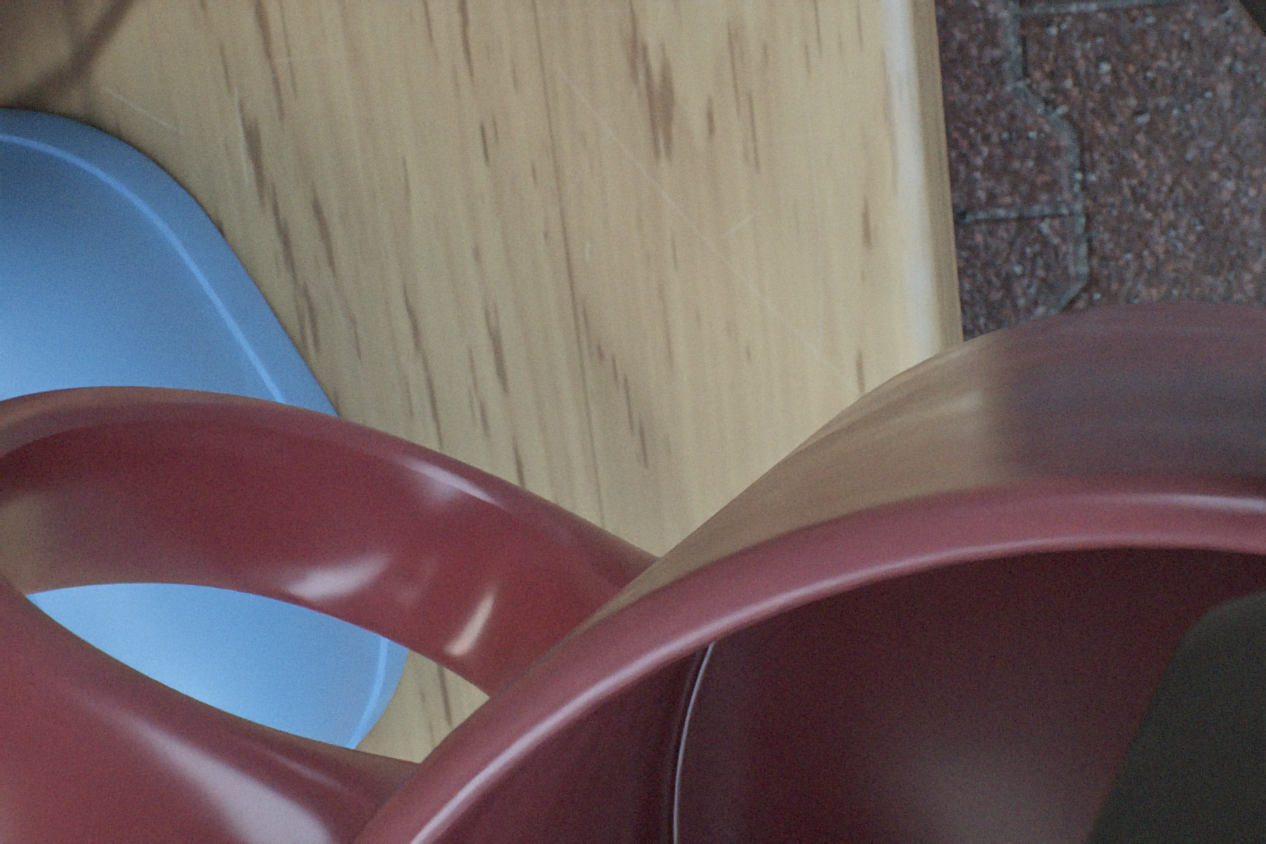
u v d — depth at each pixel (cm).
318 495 18.0
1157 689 5.3
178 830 11.5
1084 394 12.2
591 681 9.7
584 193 30.7
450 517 18.2
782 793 19.2
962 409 12.6
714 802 19.4
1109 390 12.3
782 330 30.8
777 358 30.9
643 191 30.5
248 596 29.5
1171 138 123.9
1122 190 125.1
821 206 30.2
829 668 19.0
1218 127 123.2
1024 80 124.3
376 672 32.1
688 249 30.7
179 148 31.5
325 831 11.5
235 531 17.7
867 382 30.8
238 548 17.8
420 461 18.2
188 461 17.0
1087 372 13.3
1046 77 124.1
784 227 30.3
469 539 18.1
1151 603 18.4
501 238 31.1
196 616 29.1
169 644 29.0
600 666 9.7
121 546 16.8
